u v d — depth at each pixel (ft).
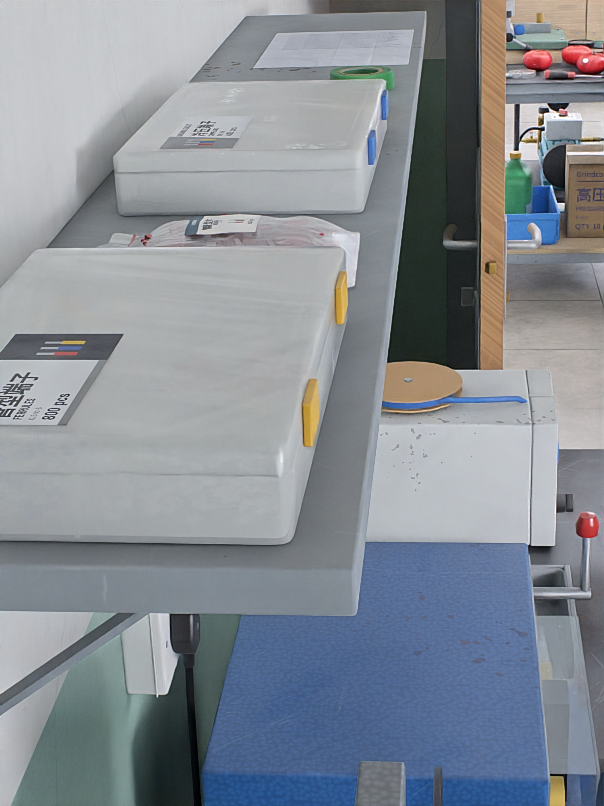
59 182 3.475
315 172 3.881
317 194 3.675
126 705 4.169
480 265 8.583
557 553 6.687
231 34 6.060
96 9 3.830
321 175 3.849
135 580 1.970
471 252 11.419
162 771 4.675
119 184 3.850
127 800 4.178
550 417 6.533
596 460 7.564
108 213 3.593
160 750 4.644
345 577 1.938
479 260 8.566
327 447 2.288
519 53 17.398
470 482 6.607
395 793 2.548
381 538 6.757
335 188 3.574
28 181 3.223
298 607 1.962
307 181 3.640
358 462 2.233
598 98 16.527
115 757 4.033
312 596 1.954
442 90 11.003
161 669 4.120
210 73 5.265
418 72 5.148
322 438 2.320
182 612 1.983
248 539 2.021
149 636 4.082
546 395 6.763
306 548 1.991
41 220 3.324
